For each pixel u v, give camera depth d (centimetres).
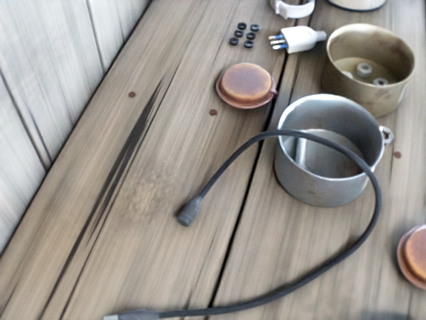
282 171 46.9
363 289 41.4
